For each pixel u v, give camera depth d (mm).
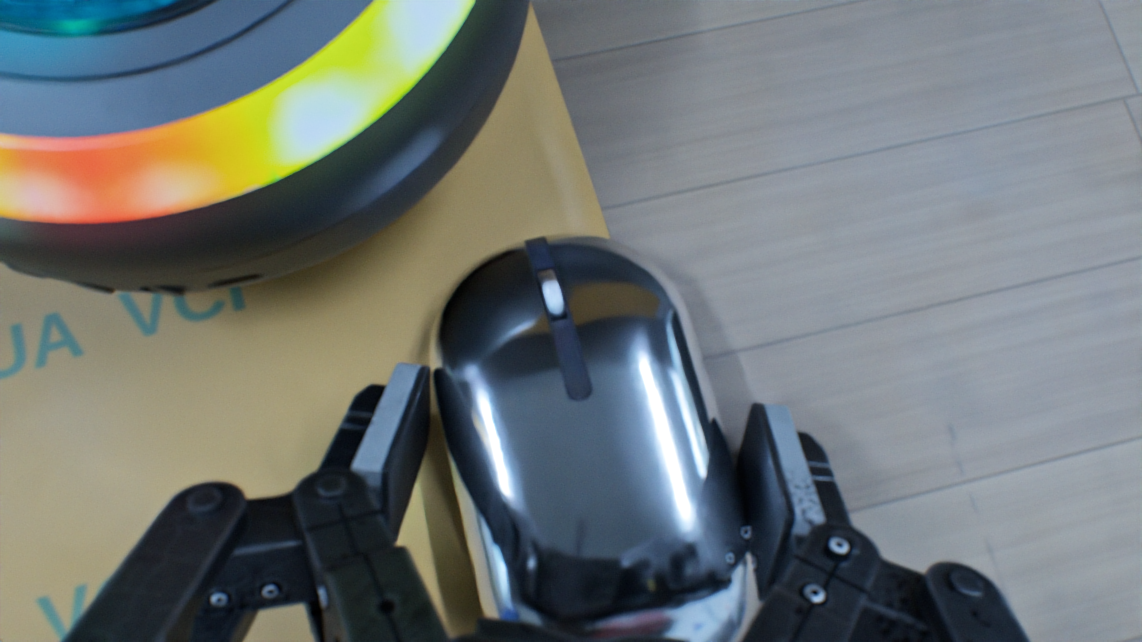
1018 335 192
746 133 201
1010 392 189
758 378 188
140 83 122
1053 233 198
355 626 102
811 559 128
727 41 206
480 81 145
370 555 113
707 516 156
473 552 160
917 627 125
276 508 132
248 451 180
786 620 110
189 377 183
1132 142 204
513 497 155
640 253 182
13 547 174
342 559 118
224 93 123
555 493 154
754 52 206
